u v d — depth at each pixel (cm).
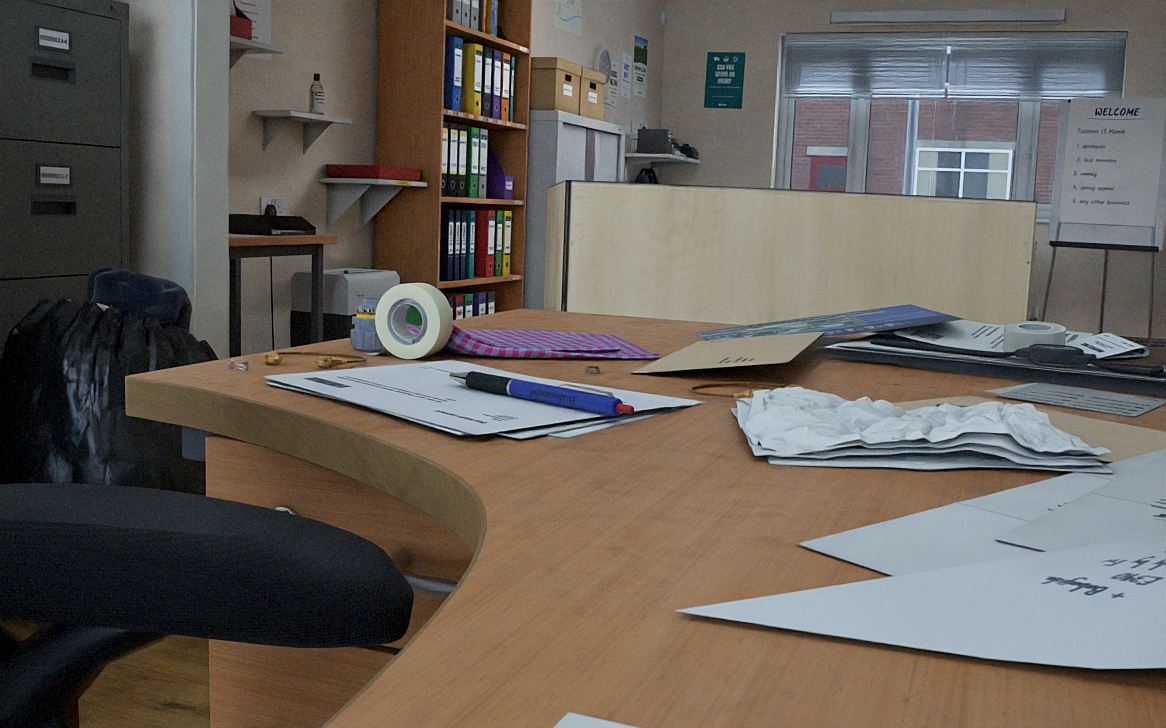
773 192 209.3
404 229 479.5
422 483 50.1
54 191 247.3
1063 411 69.1
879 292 213.3
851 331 93.8
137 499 48.3
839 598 32.8
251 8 398.2
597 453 52.4
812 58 813.6
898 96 793.9
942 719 25.5
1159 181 692.3
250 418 62.5
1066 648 29.0
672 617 31.5
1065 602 31.9
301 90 430.7
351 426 56.4
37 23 238.4
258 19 402.4
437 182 471.2
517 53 545.5
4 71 231.6
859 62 801.1
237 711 68.2
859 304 213.4
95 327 212.6
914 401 70.5
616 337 98.7
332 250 460.2
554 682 26.9
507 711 25.2
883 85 796.5
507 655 28.4
